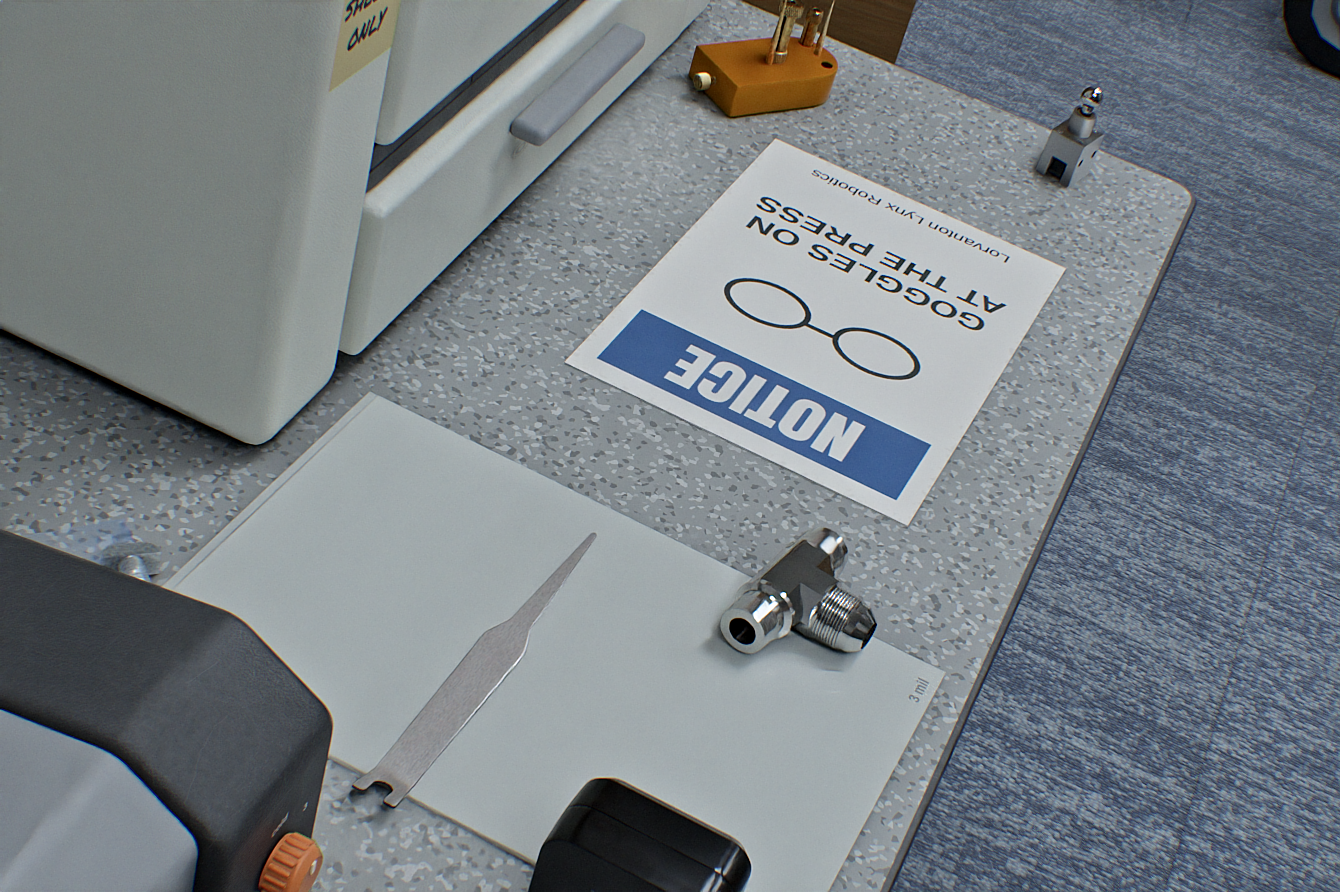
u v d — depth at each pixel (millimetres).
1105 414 2199
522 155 840
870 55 1059
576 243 876
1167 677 1913
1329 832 1812
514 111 807
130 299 707
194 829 525
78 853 501
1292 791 1839
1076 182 1012
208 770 532
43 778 510
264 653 559
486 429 774
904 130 1010
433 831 630
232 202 670
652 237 892
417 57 695
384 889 610
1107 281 951
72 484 703
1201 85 2821
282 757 548
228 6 632
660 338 839
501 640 691
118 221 692
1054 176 1011
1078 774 1793
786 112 997
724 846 582
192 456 727
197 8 637
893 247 929
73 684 532
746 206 926
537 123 807
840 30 1281
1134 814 1773
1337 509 2169
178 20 642
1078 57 2797
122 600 558
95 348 725
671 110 974
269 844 555
